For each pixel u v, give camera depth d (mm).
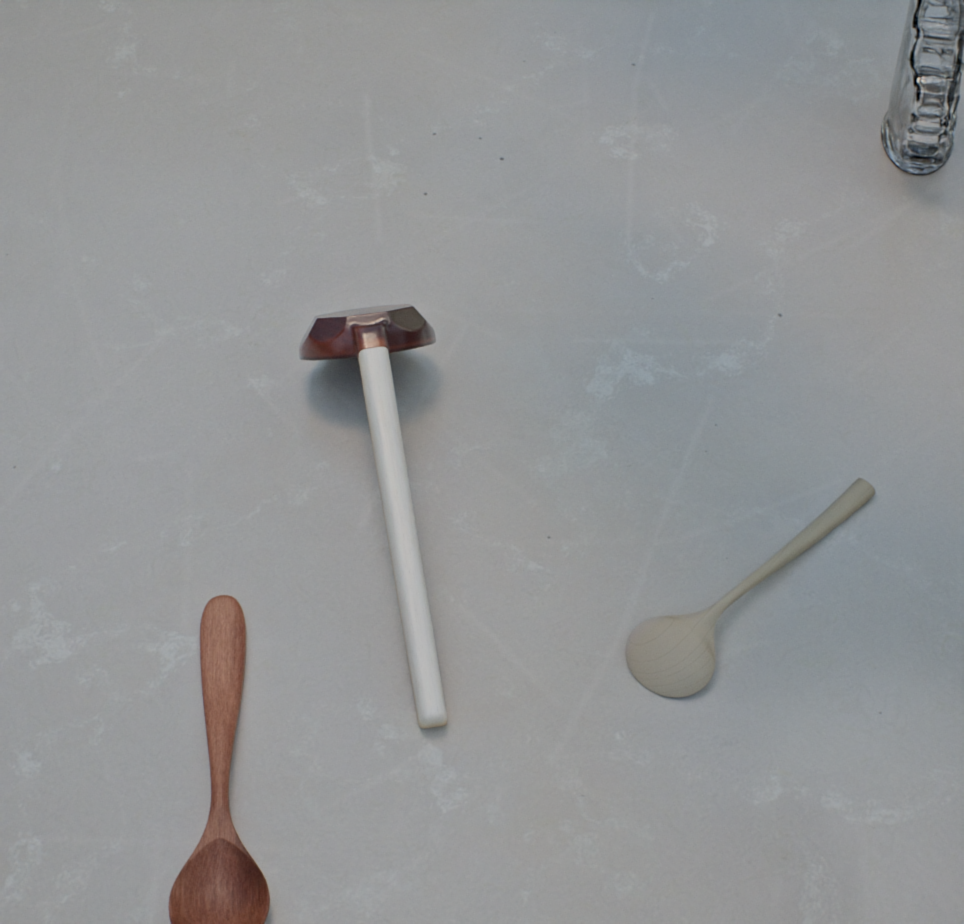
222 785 1014
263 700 1059
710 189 1273
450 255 1241
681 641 1059
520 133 1303
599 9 1374
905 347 1197
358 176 1281
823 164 1286
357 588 1100
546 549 1114
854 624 1084
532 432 1161
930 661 1070
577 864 1003
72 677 1067
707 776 1031
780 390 1178
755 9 1374
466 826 1016
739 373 1186
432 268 1235
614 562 1109
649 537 1118
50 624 1087
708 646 1062
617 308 1216
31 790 1028
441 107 1318
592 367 1189
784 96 1323
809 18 1368
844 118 1311
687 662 1055
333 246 1246
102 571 1107
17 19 1374
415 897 993
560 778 1031
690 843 1009
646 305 1217
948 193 1271
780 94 1324
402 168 1285
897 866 1001
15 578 1104
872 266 1235
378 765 1036
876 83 1331
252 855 1007
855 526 1122
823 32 1360
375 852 1007
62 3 1383
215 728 1036
